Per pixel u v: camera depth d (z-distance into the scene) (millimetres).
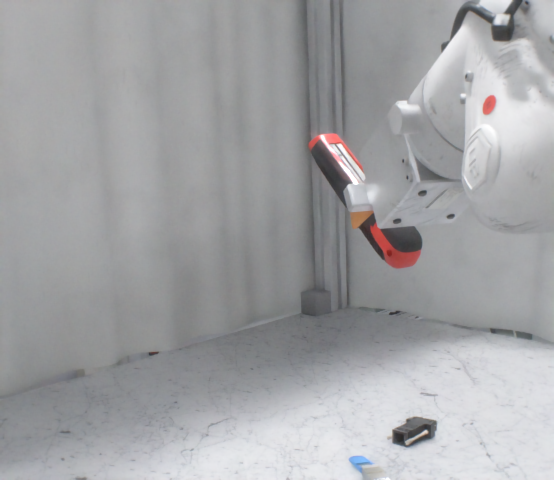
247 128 1616
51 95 1353
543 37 532
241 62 1592
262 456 1084
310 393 1287
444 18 1534
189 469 1056
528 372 1339
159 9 1464
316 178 1693
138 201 1464
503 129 514
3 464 1089
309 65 1665
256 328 1622
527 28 532
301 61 1667
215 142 1556
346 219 1730
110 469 1064
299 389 1305
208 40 1528
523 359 1398
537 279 1502
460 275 1579
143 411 1243
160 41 1469
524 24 533
